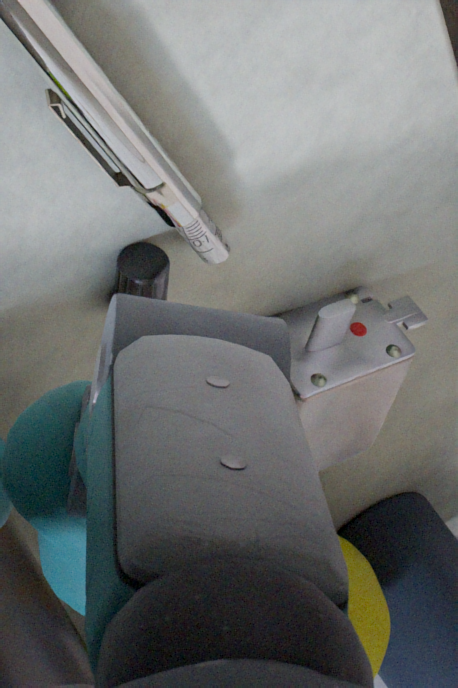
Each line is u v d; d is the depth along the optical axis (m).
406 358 0.408
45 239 0.325
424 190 0.409
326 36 0.334
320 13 0.326
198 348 0.125
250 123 0.339
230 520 0.094
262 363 0.126
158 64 0.306
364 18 0.337
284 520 0.096
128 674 0.082
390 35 0.348
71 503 0.159
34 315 0.342
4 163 0.300
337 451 0.425
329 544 0.096
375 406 0.418
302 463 0.108
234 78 0.324
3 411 0.363
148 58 0.303
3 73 0.282
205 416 0.111
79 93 0.279
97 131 0.292
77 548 0.166
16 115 0.292
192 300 0.378
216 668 0.077
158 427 0.108
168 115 0.320
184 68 0.312
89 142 0.306
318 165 0.368
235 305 0.392
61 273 0.337
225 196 0.354
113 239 0.340
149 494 0.098
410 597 0.530
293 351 0.399
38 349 0.353
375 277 0.428
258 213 0.368
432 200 0.416
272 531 0.094
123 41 0.295
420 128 0.385
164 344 0.125
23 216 0.315
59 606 0.293
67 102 0.282
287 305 0.409
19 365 0.353
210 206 0.353
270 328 0.135
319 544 0.095
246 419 0.112
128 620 0.086
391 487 0.558
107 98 0.286
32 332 0.347
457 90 0.383
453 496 0.609
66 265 0.336
